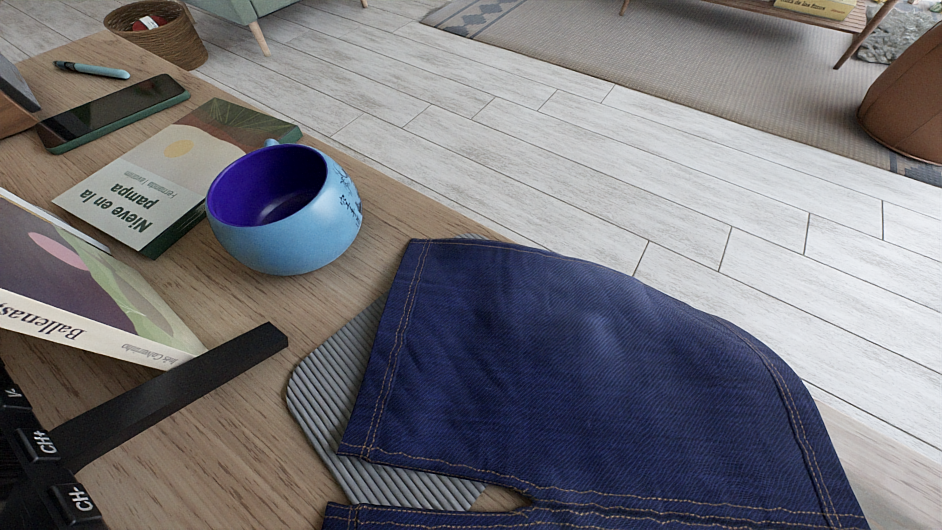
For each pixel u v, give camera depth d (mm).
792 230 977
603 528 170
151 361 179
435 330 224
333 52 1594
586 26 1711
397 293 237
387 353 214
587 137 1222
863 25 1412
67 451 142
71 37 1721
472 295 242
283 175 279
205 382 183
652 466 185
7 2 2003
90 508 129
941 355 770
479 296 241
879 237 961
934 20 1745
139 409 163
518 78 1450
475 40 1645
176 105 390
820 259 921
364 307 244
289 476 187
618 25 1716
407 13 1833
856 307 840
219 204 236
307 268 238
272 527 174
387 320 224
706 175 1108
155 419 167
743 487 179
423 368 210
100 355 225
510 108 1326
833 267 907
